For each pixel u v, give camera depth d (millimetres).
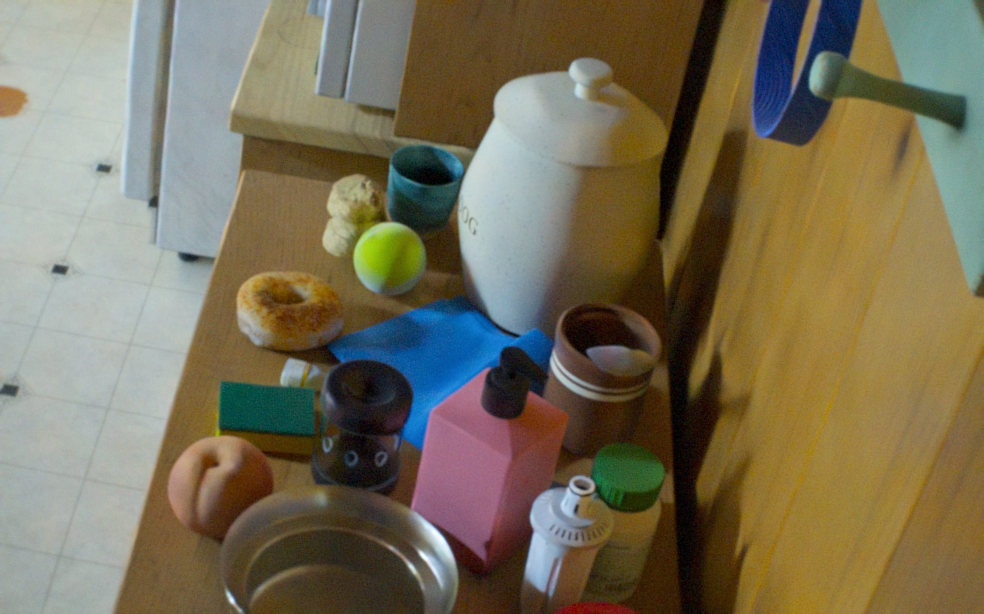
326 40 1735
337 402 1275
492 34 1690
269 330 1445
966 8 834
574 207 1440
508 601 1273
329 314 1470
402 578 1239
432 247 1626
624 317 1428
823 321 1103
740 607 1191
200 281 2927
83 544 2383
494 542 1262
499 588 1282
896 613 848
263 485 1239
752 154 1425
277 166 1802
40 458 2506
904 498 871
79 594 2305
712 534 1330
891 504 891
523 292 1492
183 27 2661
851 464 982
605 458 1242
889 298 962
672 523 1374
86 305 2818
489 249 1483
